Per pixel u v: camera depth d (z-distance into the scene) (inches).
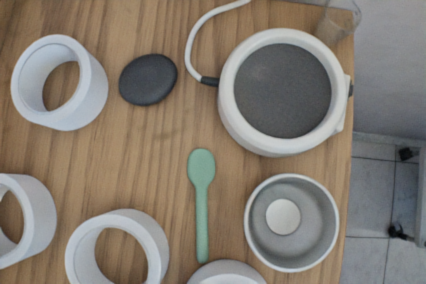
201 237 11.91
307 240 11.84
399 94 25.32
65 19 14.07
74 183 12.88
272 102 11.63
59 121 11.48
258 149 11.46
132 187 12.82
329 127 10.95
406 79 21.61
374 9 13.62
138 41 13.81
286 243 12.00
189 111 13.29
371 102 29.02
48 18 14.11
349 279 43.58
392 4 12.86
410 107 28.57
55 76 13.63
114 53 13.74
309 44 11.54
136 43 13.80
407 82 22.17
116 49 13.77
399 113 31.45
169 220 12.59
